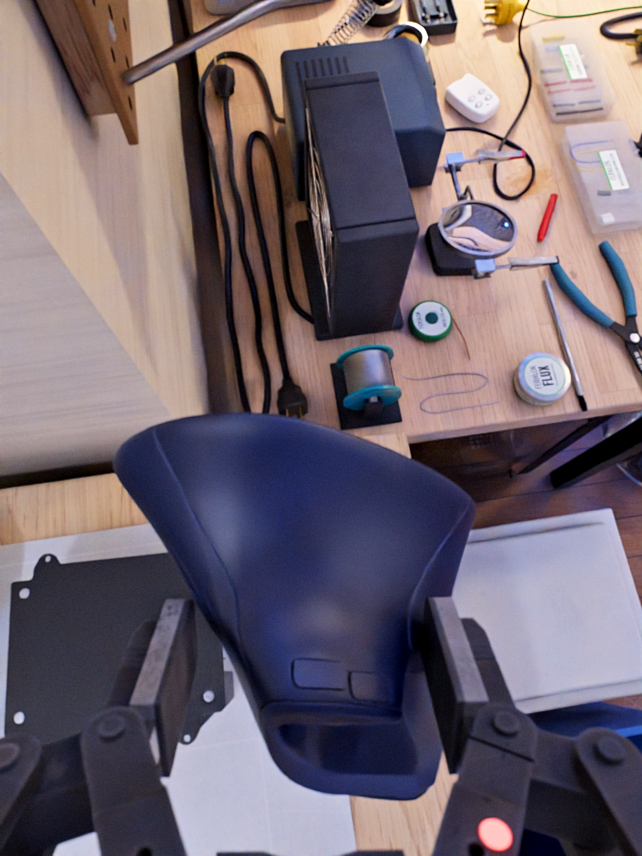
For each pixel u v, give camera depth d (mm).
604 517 906
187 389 474
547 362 573
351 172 446
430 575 171
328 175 445
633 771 109
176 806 358
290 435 144
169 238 492
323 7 741
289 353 595
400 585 163
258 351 588
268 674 136
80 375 315
